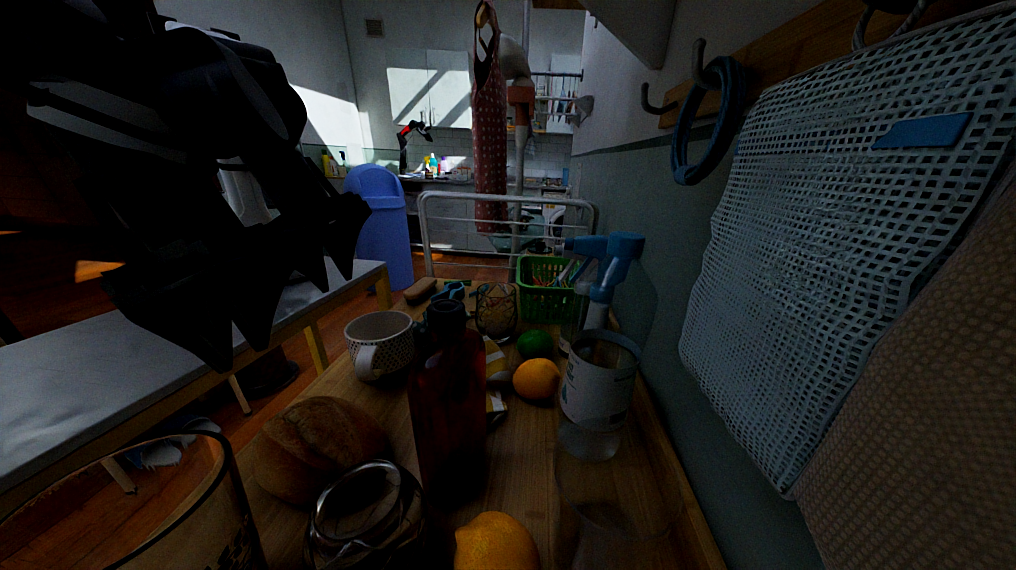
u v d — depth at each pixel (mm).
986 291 71
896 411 86
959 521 72
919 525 79
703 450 278
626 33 439
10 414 336
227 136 212
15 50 158
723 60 217
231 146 219
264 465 269
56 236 3614
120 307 211
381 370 428
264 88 270
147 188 199
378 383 442
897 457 85
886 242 102
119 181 194
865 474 93
